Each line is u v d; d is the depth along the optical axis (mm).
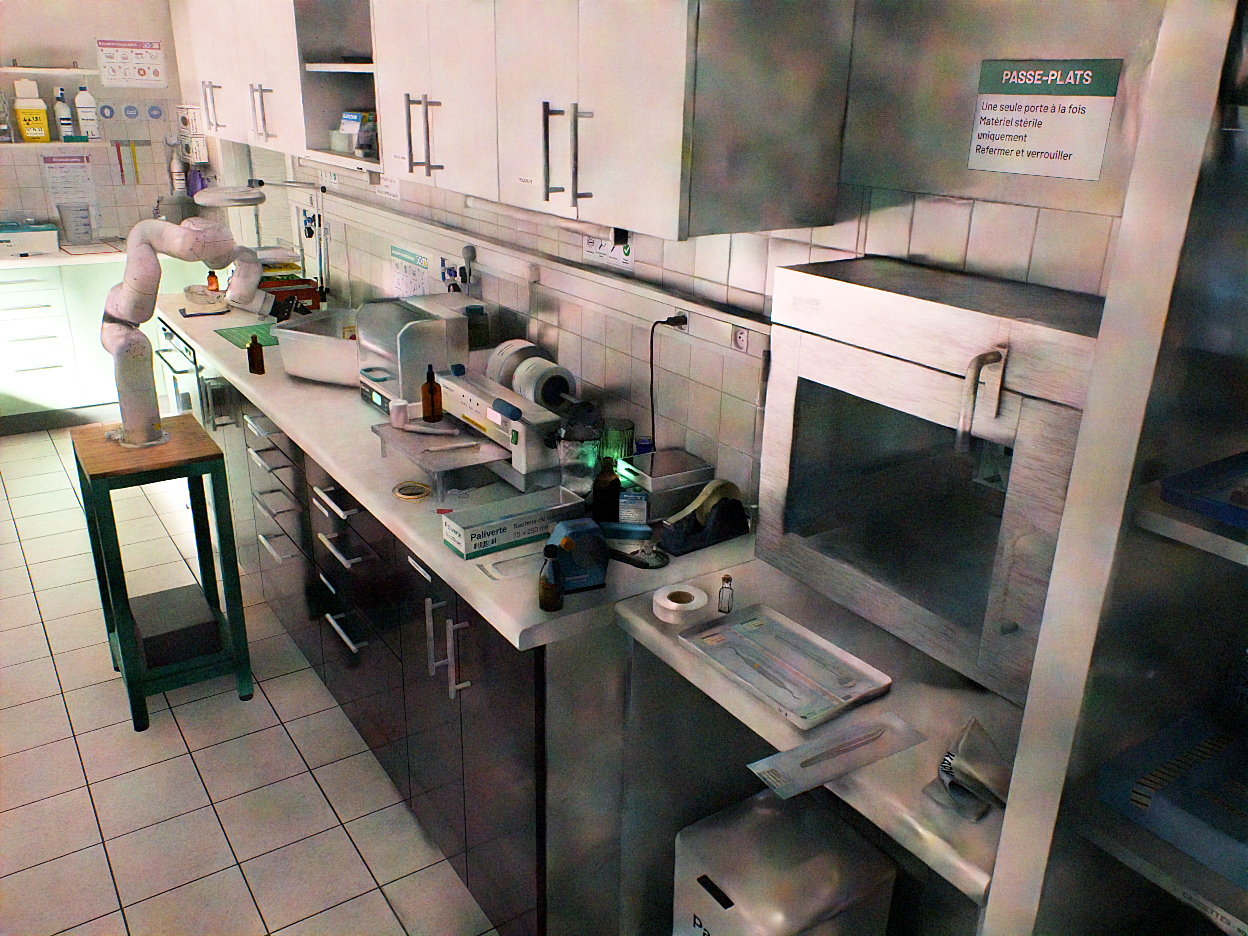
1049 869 1040
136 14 5238
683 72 1460
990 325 1263
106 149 5343
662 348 2197
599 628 1699
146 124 5408
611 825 1871
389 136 2388
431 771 2188
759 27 1504
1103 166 1320
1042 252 1406
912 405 1390
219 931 2169
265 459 2921
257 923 2191
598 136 1668
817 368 1530
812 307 1514
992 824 1206
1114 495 896
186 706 2930
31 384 4974
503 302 2781
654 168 1558
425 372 2478
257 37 3081
